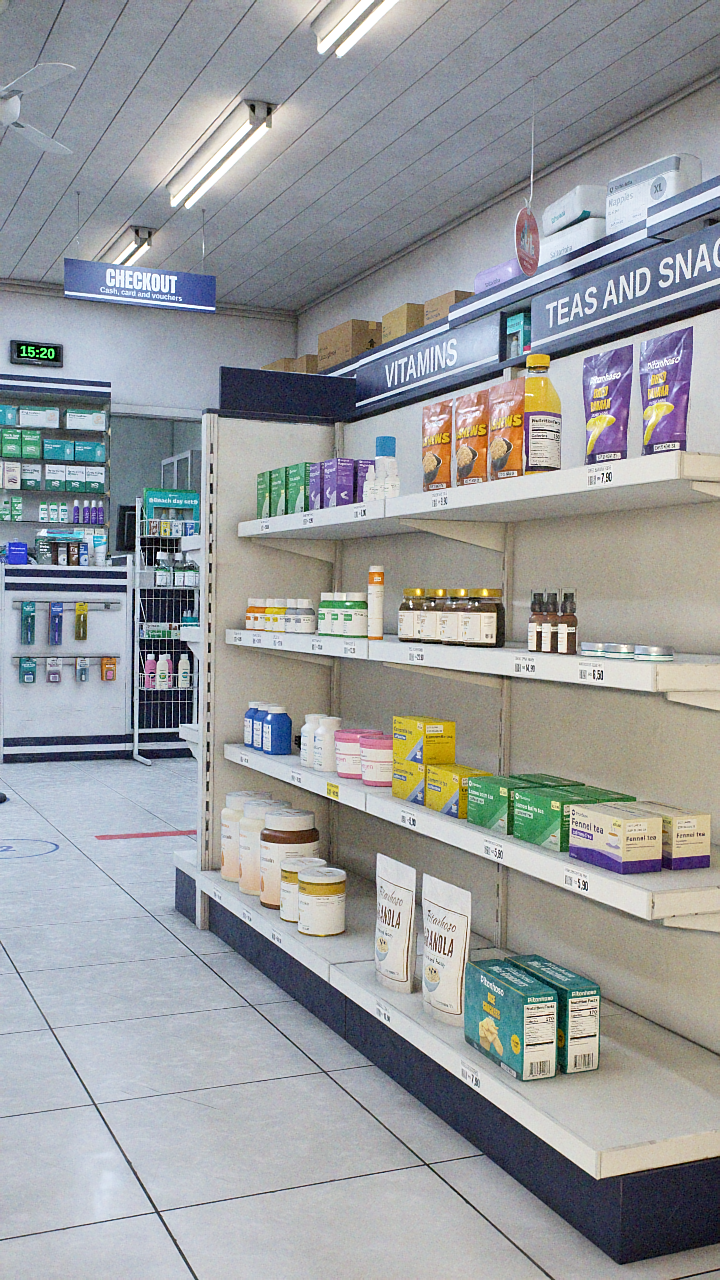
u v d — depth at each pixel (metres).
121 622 6.753
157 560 6.878
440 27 4.686
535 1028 1.866
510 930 2.572
